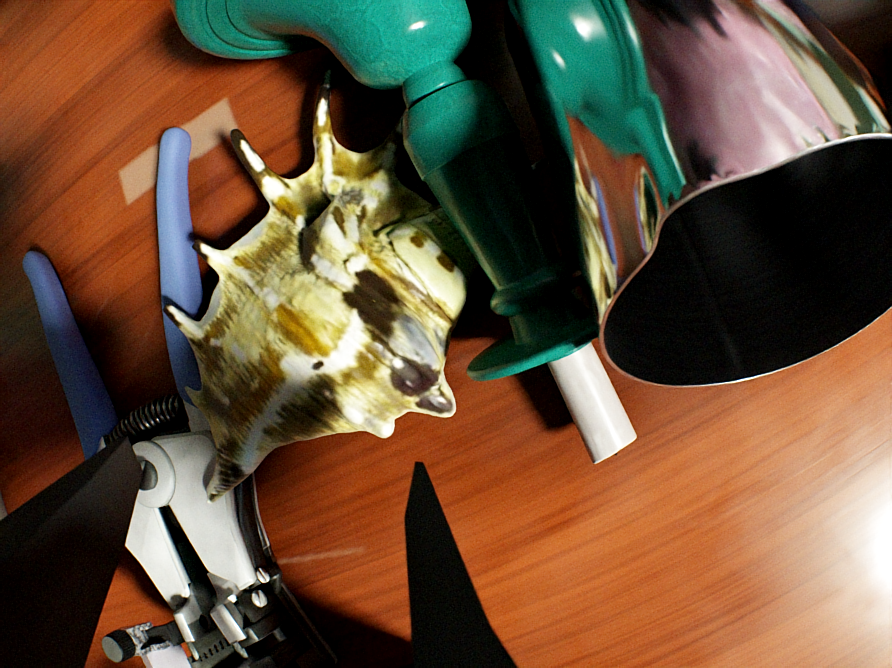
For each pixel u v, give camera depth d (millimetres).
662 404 167
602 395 146
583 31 102
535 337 142
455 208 142
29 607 74
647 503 165
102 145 216
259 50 167
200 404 171
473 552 175
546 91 114
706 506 162
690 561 161
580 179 100
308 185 178
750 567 157
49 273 205
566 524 170
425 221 159
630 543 165
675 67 83
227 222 199
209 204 201
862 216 113
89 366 196
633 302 130
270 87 200
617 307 124
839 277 119
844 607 148
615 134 91
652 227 80
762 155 70
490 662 64
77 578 87
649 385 168
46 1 237
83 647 86
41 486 213
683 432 165
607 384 148
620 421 147
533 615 169
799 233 130
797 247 130
